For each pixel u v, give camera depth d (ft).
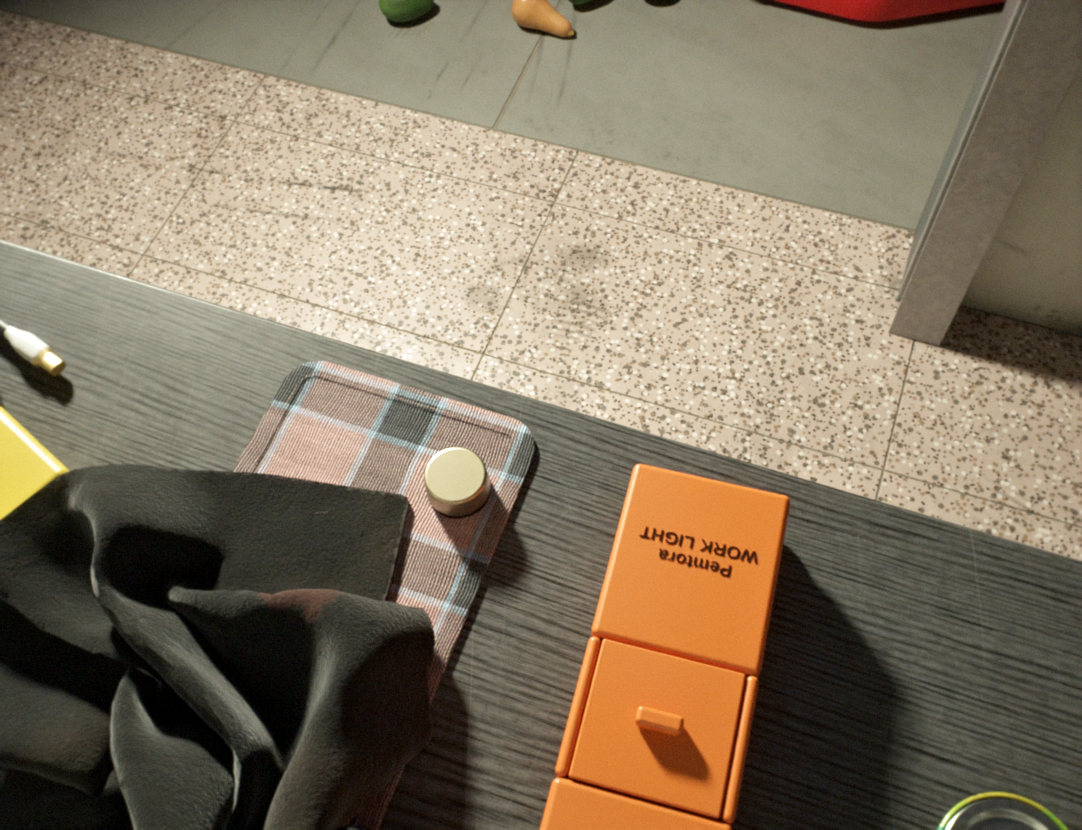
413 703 1.438
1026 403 5.006
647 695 1.351
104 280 1.878
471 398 1.722
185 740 1.384
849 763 1.413
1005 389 5.049
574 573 1.564
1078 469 4.826
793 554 1.563
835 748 1.423
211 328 1.816
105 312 1.843
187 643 1.464
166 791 1.279
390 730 1.387
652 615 1.405
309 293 5.528
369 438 1.685
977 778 1.396
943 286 4.822
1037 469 4.835
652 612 1.407
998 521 4.719
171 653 1.410
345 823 1.398
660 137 5.952
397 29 6.494
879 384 5.096
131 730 1.351
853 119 5.949
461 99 6.173
